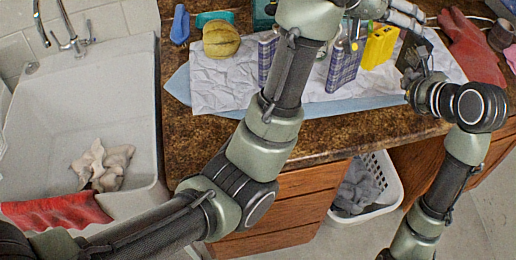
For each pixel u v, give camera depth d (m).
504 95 0.380
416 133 0.799
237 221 0.447
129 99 1.203
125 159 1.121
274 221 1.074
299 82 0.410
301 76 0.405
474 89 0.383
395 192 1.429
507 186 1.300
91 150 1.182
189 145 0.789
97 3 0.992
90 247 0.278
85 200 0.745
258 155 0.449
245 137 0.456
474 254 1.406
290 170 0.824
